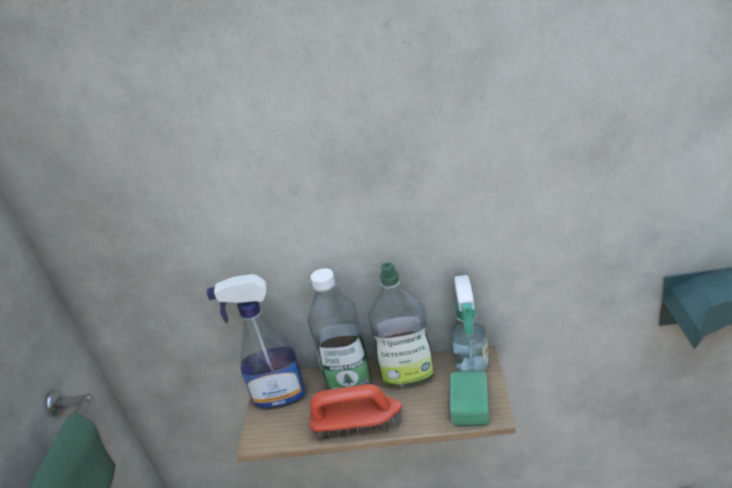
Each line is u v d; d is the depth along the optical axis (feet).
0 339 3.009
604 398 3.918
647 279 3.410
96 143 3.006
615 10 2.644
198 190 3.141
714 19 2.659
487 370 3.518
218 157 3.039
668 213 3.182
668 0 2.619
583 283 3.430
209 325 3.627
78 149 3.025
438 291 3.472
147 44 2.745
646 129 2.935
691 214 3.184
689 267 3.364
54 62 2.793
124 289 3.490
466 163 3.042
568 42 2.719
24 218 3.243
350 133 2.963
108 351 3.748
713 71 2.781
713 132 2.939
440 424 3.252
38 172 3.096
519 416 4.017
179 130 2.965
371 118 2.921
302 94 2.861
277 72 2.806
